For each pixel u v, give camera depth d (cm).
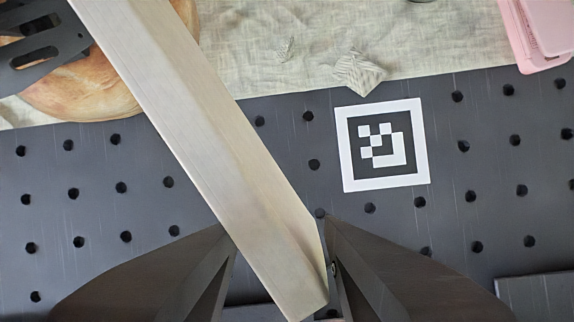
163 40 12.2
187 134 11.5
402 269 8.9
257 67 40.2
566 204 38.8
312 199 39.7
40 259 40.7
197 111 11.4
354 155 39.6
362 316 11.0
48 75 35.8
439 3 39.6
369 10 39.9
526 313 36.1
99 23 11.1
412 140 39.5
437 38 39.5
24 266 40.7
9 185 41.0
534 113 39.1
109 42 11.2
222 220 11.7
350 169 39.6
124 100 37.0
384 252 10.1
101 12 11.1
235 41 40.3
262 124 41.3
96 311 7.0
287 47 39.4
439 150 39.4
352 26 39.9
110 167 40.6
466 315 7.0
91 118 38.4
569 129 39.2
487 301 7.3
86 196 40.7
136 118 40.6
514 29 37.9
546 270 38.7
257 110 40.2
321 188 39.7
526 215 38.9
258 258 11.8
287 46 39.4
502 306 7.1
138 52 11.2
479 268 38.9
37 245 40.7
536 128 39.0
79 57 27.1
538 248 38.8
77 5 11.1
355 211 39.5
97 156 40.7
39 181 40.9
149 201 40.4
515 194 39.0
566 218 38.7
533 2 35.5
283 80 40.0
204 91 13.4
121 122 40.7
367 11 39.9
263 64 40.2
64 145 41.2
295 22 40.1
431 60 39.5
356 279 10.4
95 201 40.6
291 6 40.2
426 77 39.6
